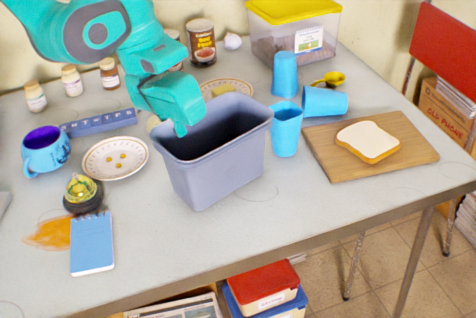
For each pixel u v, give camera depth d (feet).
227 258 2.727
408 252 5.921
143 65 2.486
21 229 2.909
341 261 5.851
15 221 2.961
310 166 3.284
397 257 5.870
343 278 5.667
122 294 2.554
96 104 3.925
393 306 5.361
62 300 2.523
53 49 2.313
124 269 2.678
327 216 2.945
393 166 3.202
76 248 2.745
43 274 2.652
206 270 2.665
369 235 6.140
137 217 2.970
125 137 3.478
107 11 2.223
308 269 5.776
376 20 5.432
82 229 2.850
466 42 4.376
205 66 4.311
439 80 5.637
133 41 2.457
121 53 2.515
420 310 5.307
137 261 2.719
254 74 4.192
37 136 3.397
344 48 4.535
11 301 2.513
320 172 3.238
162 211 3.003
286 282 4.791
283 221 2.923
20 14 2.309
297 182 3.171
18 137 3.632
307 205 3.017
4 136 3.652
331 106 3.606
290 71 3.769
